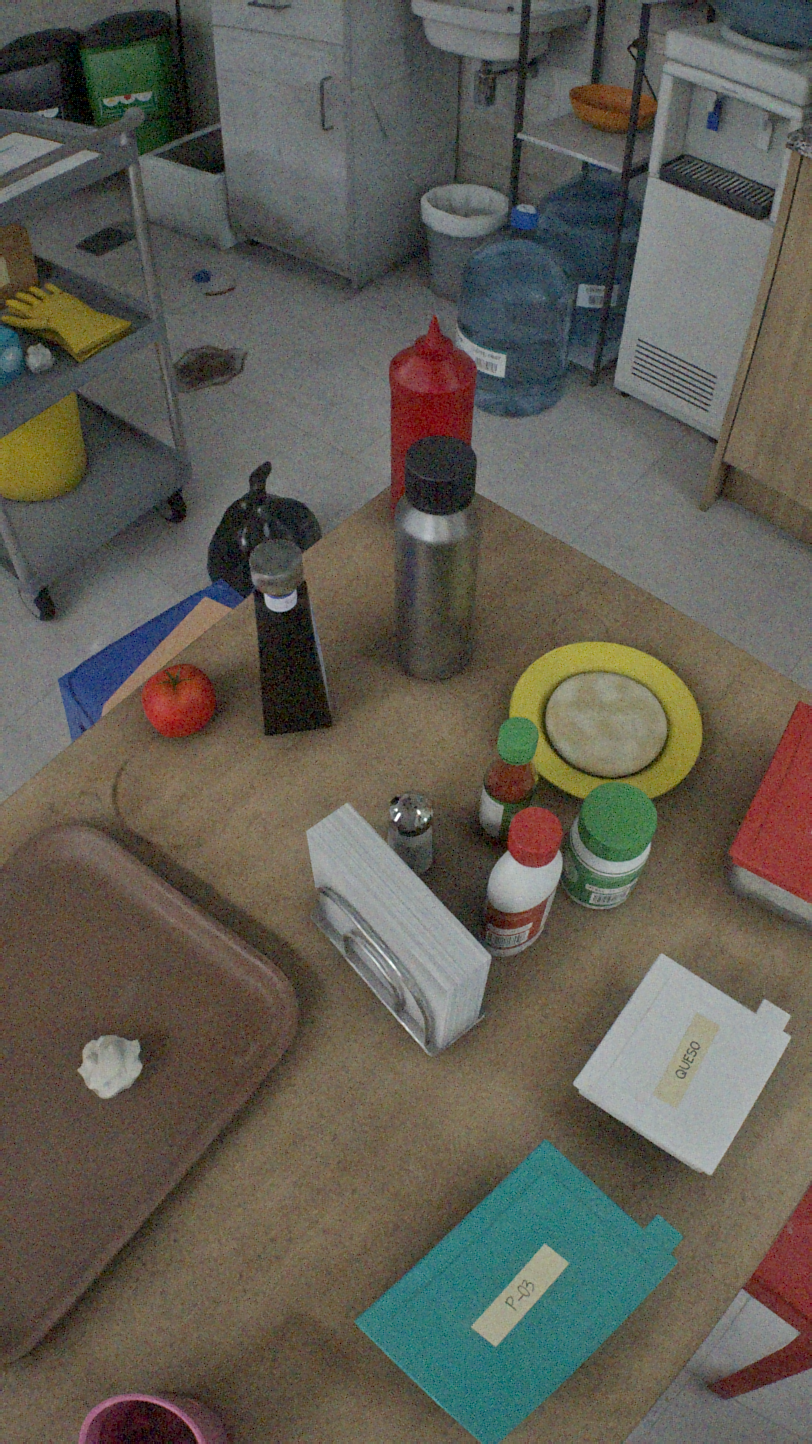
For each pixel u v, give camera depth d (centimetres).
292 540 175.3
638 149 193.4
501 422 225.7
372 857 66.0
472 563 79.4
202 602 133.5
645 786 82.1
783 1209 64.2
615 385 230.7
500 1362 53.3
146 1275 61.7
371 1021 72.6
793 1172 65.8
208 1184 65.6
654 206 187.8
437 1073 70.5
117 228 283.9
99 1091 67.2
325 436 222.2
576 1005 73.4
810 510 197.3
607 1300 55.4
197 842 80.9
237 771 84.7
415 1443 55.5
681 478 216.0
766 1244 62.8
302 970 74.8
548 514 208.3
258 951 73.4
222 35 213.4
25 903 77.0
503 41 187.3
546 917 74.0
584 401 231.1
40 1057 70.0
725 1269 62.0
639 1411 56.4
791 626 192.0
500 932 71.3
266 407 228.4
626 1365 58.4
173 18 265.9
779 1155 66.5
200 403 229.6
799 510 199.4
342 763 85.3
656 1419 113.5
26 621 191.0
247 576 175.7
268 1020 72.1
